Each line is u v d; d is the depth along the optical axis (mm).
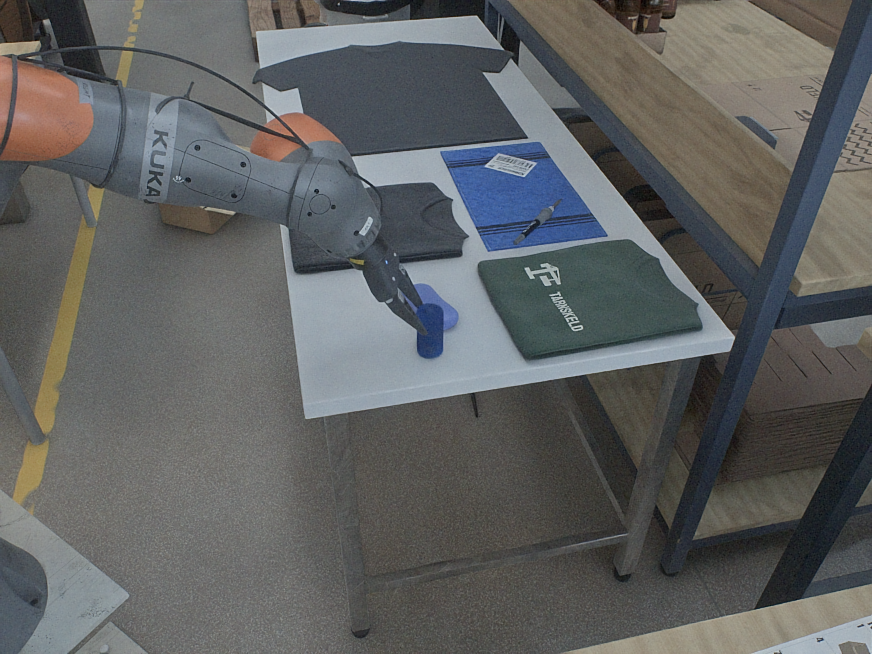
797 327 2093
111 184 927
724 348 1314
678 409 1444
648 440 1538
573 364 1254
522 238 1491
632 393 2091
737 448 1771
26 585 1083
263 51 2310
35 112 832
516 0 2387
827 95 1078
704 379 2068
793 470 1887
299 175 950
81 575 1135
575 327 1296
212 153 934
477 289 1401
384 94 2059
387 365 1243
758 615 932
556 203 1599
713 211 1453
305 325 1320
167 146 918
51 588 1119
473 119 1942
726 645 902
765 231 1303
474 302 1371
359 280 1421
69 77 875
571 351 1261
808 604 943
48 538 1184
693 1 2375
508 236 1530
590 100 1879
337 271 1442
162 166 924
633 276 1414
